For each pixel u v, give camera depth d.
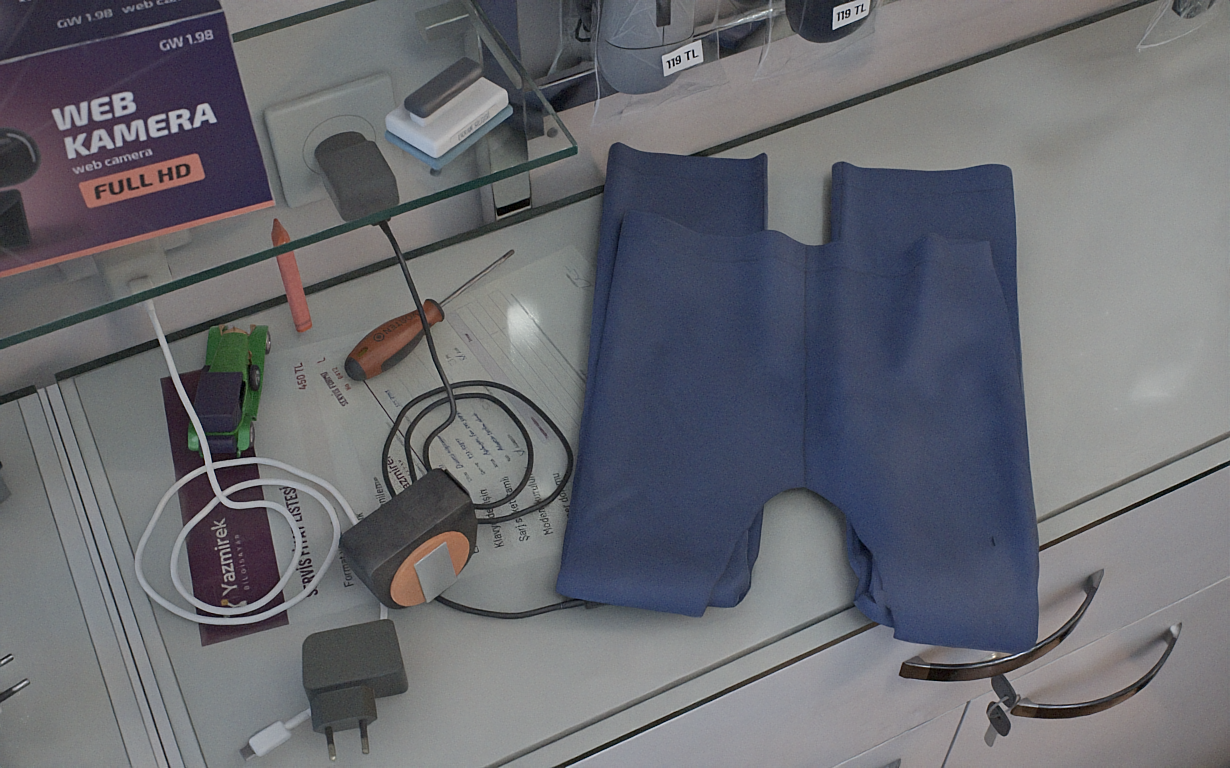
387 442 0.929
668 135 1.124
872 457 0.900
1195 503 0.955
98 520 0.911
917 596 0.845
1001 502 0.887
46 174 0.721
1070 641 1.047
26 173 0.716
